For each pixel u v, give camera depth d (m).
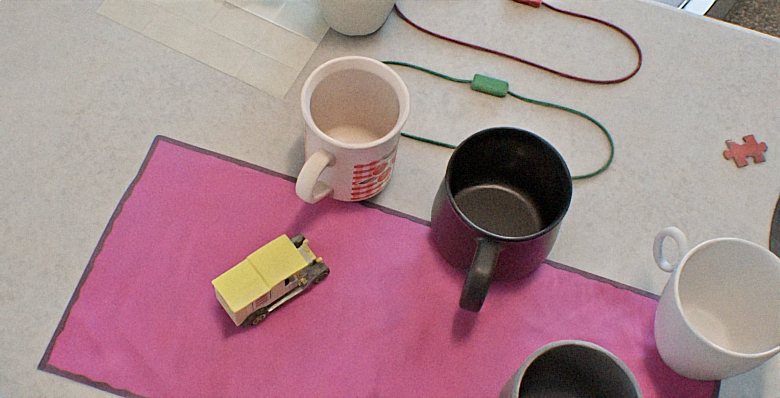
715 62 0.858
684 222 0.788
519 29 0.859
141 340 0.716
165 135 0.791
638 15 0.874
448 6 0.865
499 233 0.764
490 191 0.779
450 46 0.847
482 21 0.860
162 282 0.736
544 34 0.859
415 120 0.813
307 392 0.708
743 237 0.786
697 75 0.851
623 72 0.847
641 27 0.869
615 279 0.763
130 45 0.826
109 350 0.711
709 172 0.810
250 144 0.793
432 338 0.731
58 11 0.836
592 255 0.770
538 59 0.847
